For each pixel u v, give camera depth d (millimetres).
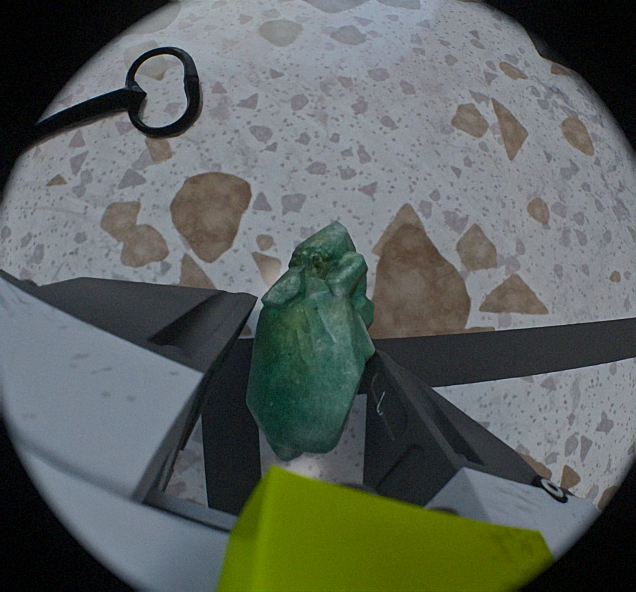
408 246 130
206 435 112
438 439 59
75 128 120
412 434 67
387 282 127
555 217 141
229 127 127
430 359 125
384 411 85
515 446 125
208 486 110
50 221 114
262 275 122
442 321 128
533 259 136
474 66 147
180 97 127
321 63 136
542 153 145
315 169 129
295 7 140
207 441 112
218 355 51
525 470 63
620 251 144
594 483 128
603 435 131
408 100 139
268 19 137
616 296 140
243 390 116
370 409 92
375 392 95
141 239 118
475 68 147
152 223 119
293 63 135
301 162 129
